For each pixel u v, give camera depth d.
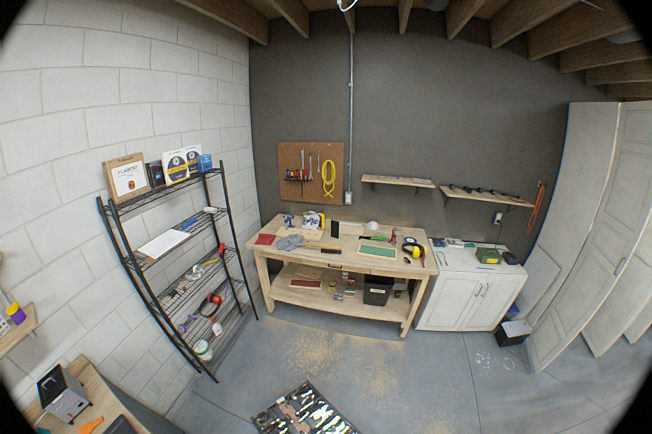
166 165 0.876
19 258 0.241
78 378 0.350
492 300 1.356
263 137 1.886
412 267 1.306
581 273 0.809
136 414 0.414
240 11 1.035
